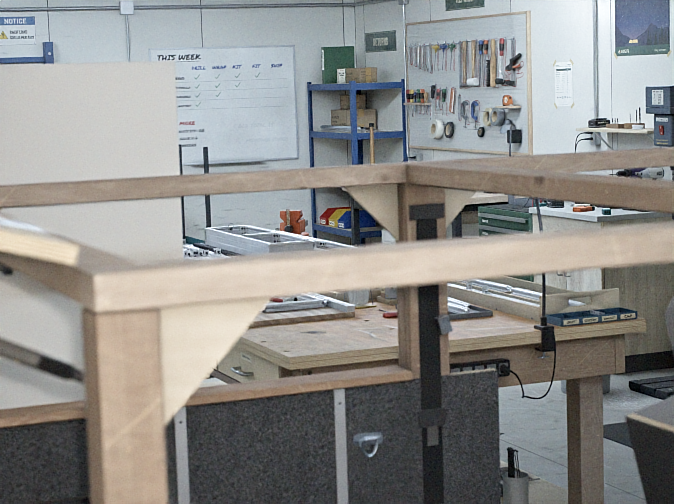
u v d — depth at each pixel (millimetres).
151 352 1497
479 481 3240
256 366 5015
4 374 3225
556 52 9948
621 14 9229
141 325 1491
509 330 4926
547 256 1656
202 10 12359
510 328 4964
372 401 3128
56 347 3263
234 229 7165
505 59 10517
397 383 3146
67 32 11965
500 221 9774
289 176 3015
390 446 3153
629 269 8727
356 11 12828
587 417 5146
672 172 8092
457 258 1615
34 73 3192
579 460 5161
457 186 2903
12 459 2859
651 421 2373
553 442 7211
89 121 3247
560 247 1661
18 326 3228
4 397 3230
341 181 3058
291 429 3066
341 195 12965
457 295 5610
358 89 11897
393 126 12323
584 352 5030
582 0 9618
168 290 1498
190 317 1521
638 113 9144
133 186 2898
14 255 1827
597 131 9161
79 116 3237
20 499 2871
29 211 3215
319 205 12897
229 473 3025
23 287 3224
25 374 3243
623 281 8720
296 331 5045
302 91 12747
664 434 2329
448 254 1610
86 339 1516
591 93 9601
